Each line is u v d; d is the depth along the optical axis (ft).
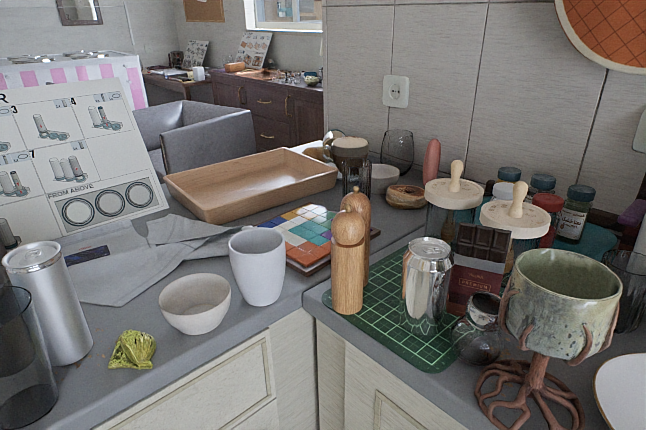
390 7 3.498
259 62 11.109
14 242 2.475
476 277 1.863
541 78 2.808
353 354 2.115
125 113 2.942
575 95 2.691
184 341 1.889
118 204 2.836
